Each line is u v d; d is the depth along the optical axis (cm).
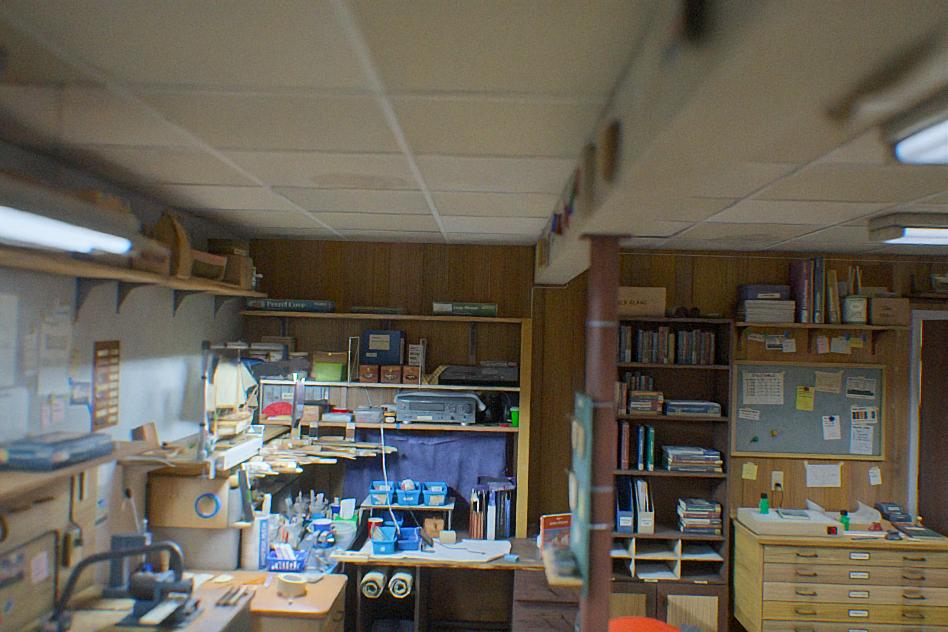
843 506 466.3
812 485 466.6
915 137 180.1
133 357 325.7
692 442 466.3
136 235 201.3
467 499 458.0
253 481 397.7
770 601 397.5
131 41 149.8
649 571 448.2
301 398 359.0
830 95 97.9
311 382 432.7
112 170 277.0
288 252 474.6
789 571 397.7
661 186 159.4
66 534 271.1
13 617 242.9
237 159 252.7
